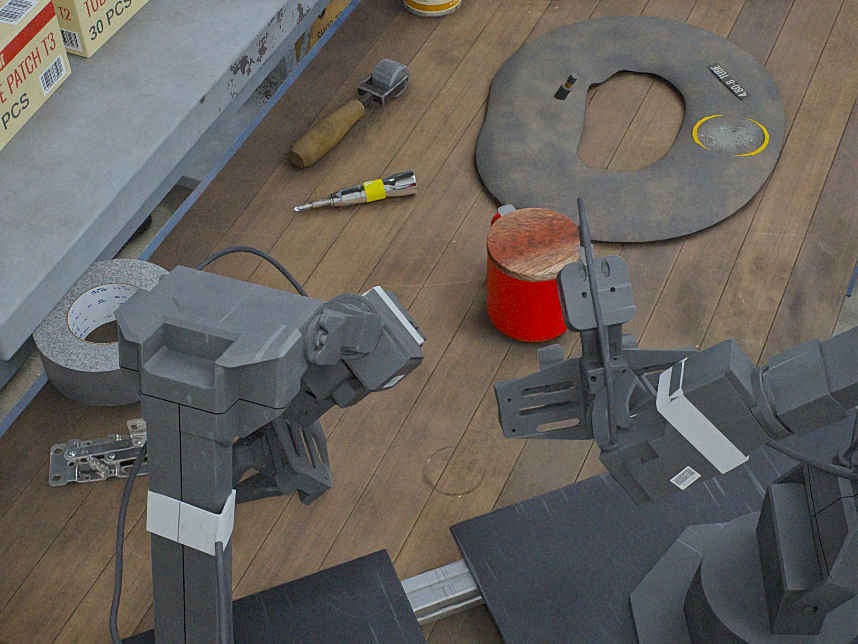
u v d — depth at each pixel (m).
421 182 1.469
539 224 1.271
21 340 0.789
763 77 1.558
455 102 1.561
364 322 0.894
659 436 0.848
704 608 0.985
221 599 0.716
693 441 0.842
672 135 1.512
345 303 0.933
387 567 1.096
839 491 0.913
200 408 0.691
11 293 0.781
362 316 0.895
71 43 0.929
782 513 0.955
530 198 1.424
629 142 1.505
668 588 1.066
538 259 1.239
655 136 1.511
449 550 1.149
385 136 1.523
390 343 0.934
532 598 1.074
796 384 0.814
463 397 1.262
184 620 0.772
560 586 1.080
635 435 0.867
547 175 1.449
